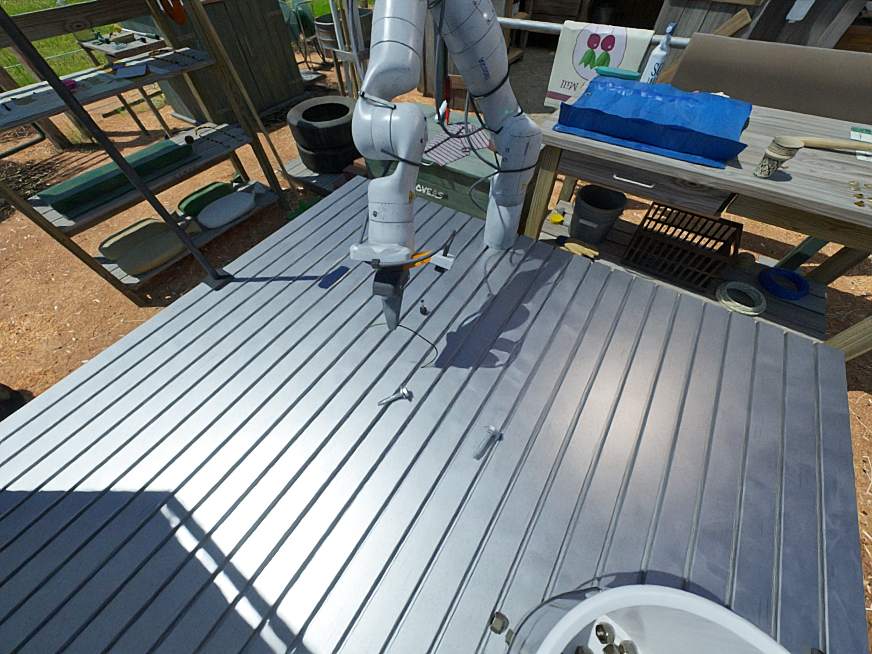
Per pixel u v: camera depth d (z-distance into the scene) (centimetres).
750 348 70.4
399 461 58.9
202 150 196.6
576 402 64.4
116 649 45.1
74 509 55.9
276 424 65.0
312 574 49.5
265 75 343.5
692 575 47.9
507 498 54.8
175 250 197.1
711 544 50.1
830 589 46.4
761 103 149.2
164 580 49.6
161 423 64.6
